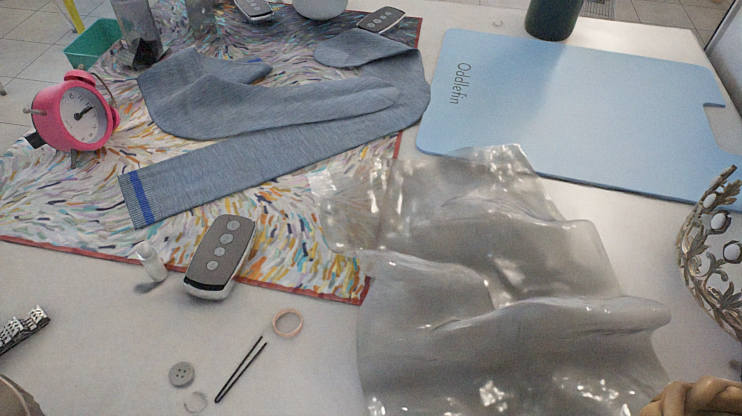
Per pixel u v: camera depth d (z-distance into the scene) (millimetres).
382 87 476
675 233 367
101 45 2222
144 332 303
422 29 566
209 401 276
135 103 458
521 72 503
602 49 546
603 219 375
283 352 297
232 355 295
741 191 393
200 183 386
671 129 446
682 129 446
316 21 571
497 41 544
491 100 469
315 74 496
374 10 595
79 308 313
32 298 317
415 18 581
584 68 511
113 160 405
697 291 325
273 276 332
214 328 306
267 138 424
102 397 276
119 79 483
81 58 2003
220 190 381
